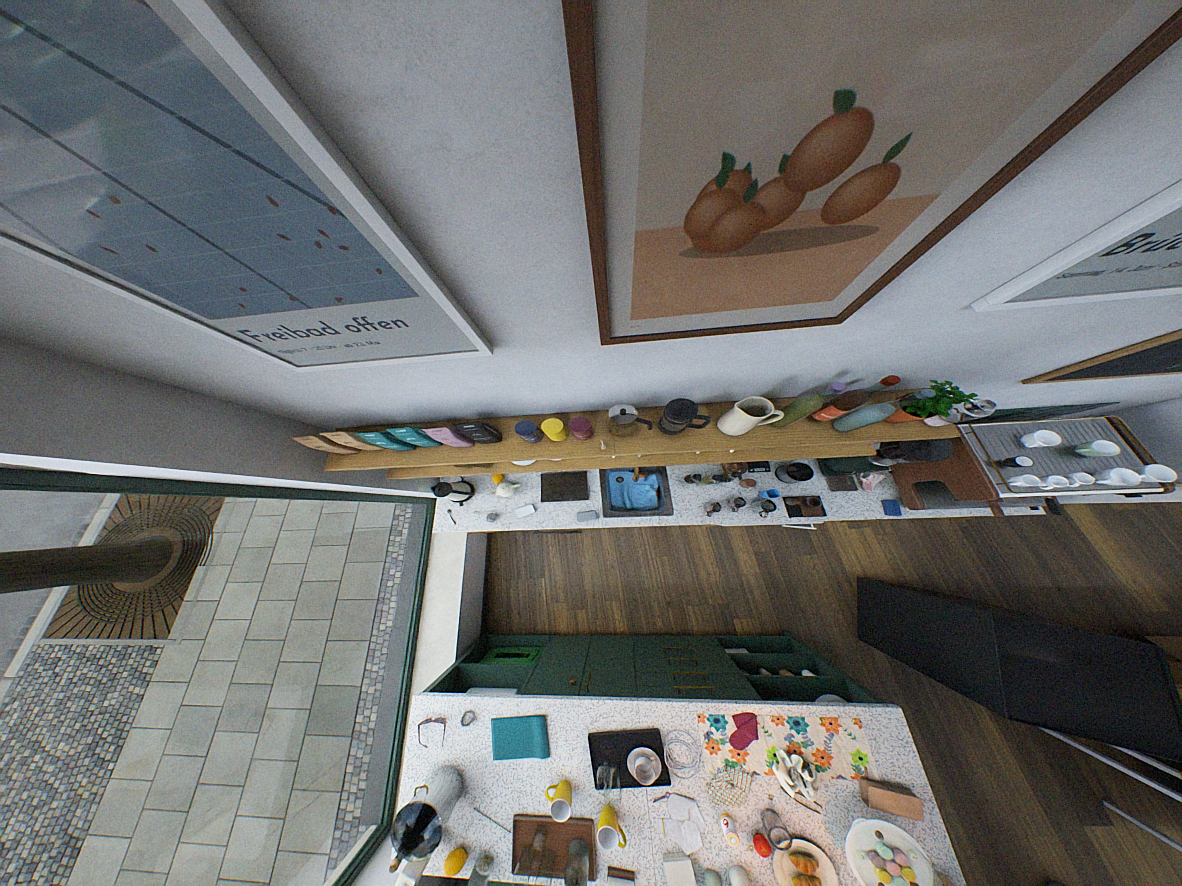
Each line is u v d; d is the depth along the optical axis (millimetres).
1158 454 1277
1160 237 427
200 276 435
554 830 1252
